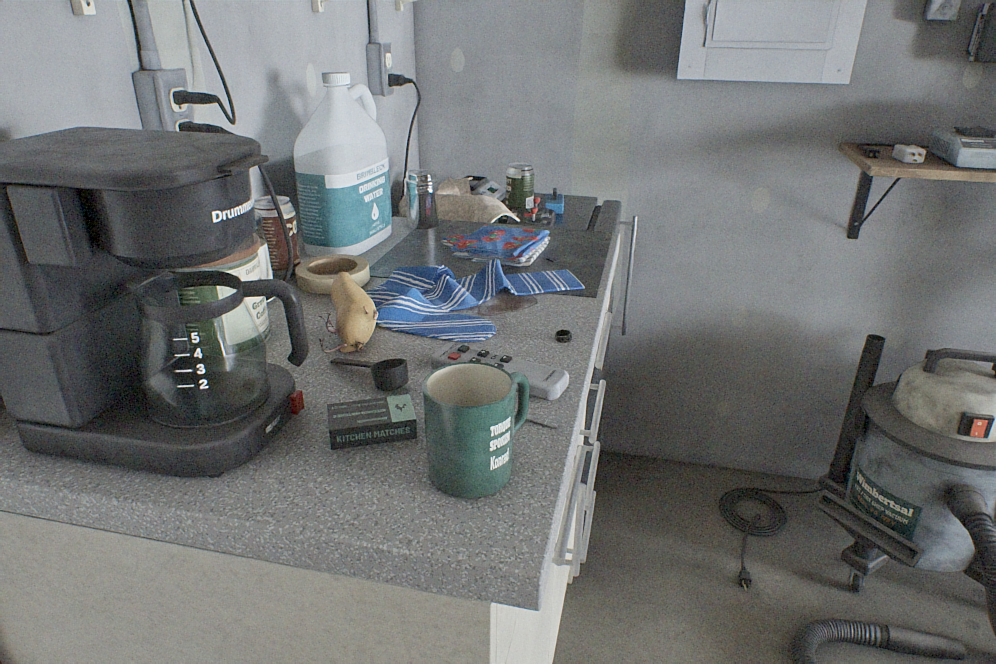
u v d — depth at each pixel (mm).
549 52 1744
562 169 1862
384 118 1666
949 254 1731
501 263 1145
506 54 1769
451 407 562
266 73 1151
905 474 1577
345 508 593
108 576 650
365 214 1178
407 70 1781
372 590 575
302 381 791
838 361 1913
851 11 1480
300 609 607
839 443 1879
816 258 1809
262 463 650
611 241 1274
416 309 951
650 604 1645
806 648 1481
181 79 891
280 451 667
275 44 1168
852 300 1834
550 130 1825
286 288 652
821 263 1812
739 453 2106
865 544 1633
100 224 549
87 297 619
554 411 738
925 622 1604
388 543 555
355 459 657
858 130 1660
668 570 1745
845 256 1790
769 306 1892
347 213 1138
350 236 1157
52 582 675
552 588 1133
